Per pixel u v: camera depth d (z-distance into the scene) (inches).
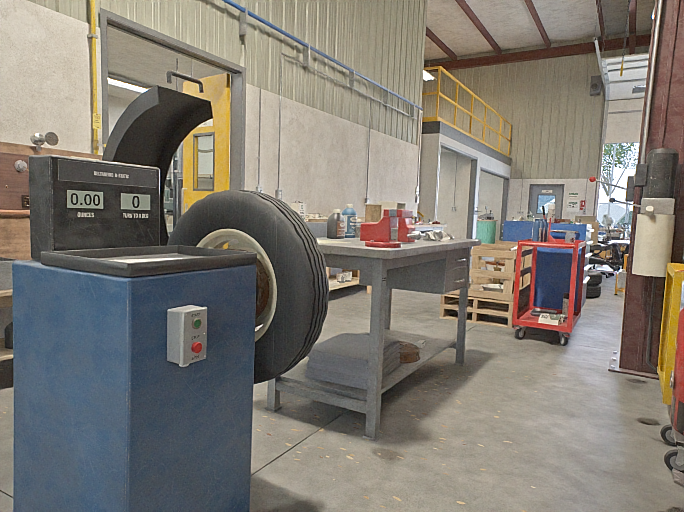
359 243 98.20
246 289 60.81
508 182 631.08
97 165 59.39
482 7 511.16
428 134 404.40
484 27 561.67
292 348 66.29
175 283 51.18
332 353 98.98
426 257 106.34
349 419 98.32
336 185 267.35
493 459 84.82
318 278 66.44
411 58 341.52
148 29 159.71
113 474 49.07
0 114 125.71
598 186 590.65
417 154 363.08
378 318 87.84
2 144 116.58
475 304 190.93
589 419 103.85
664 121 130.28
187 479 54.93
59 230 56.14
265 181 215.49
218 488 59.39
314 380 100.23
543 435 95.11
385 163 317.77
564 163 608.18
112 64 327.96
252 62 204.50
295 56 228.13
